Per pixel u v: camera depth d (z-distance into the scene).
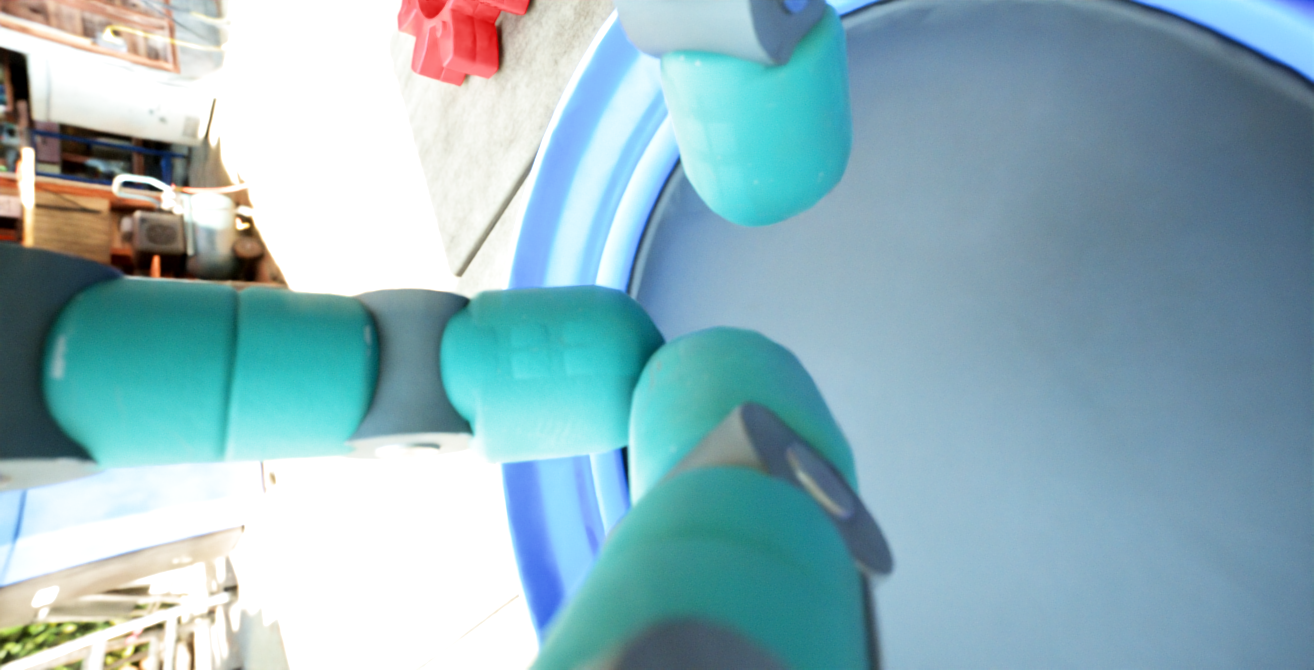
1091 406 0.107
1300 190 0.093
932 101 0.129
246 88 4.465
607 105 0.171
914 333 0.127
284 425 0.068
